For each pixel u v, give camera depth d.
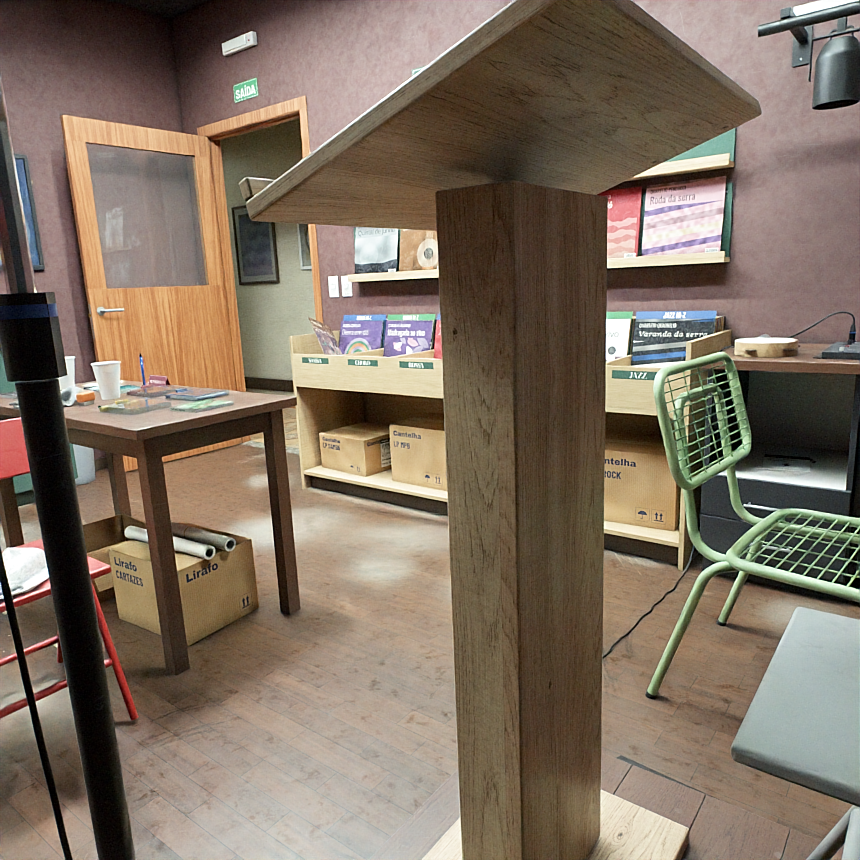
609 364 2.661
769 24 2.201
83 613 0.455
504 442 0.754
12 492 2.577
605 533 2.732
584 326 0.855
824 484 2.192
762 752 0.647
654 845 1.060
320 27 3.740
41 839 1.397
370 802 1.456
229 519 3.320
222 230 4.685
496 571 0.796
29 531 3.280
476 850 0.910
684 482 1.620
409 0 3.363
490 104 0.607
